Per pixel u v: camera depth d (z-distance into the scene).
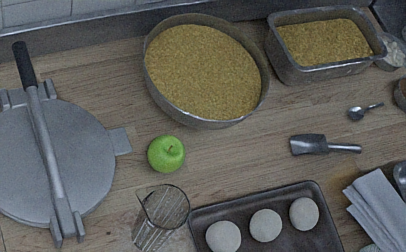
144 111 1.144
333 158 1.092
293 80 1.132
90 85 1.172
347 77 1.178
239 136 1.117
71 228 0.969
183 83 1.079
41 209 1.014
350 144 1.080
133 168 1.092
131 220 1.049
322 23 1.157
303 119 1.132
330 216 1.014
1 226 1.051
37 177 1.035
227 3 1.162
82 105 1.152
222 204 1.033
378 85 1.170
